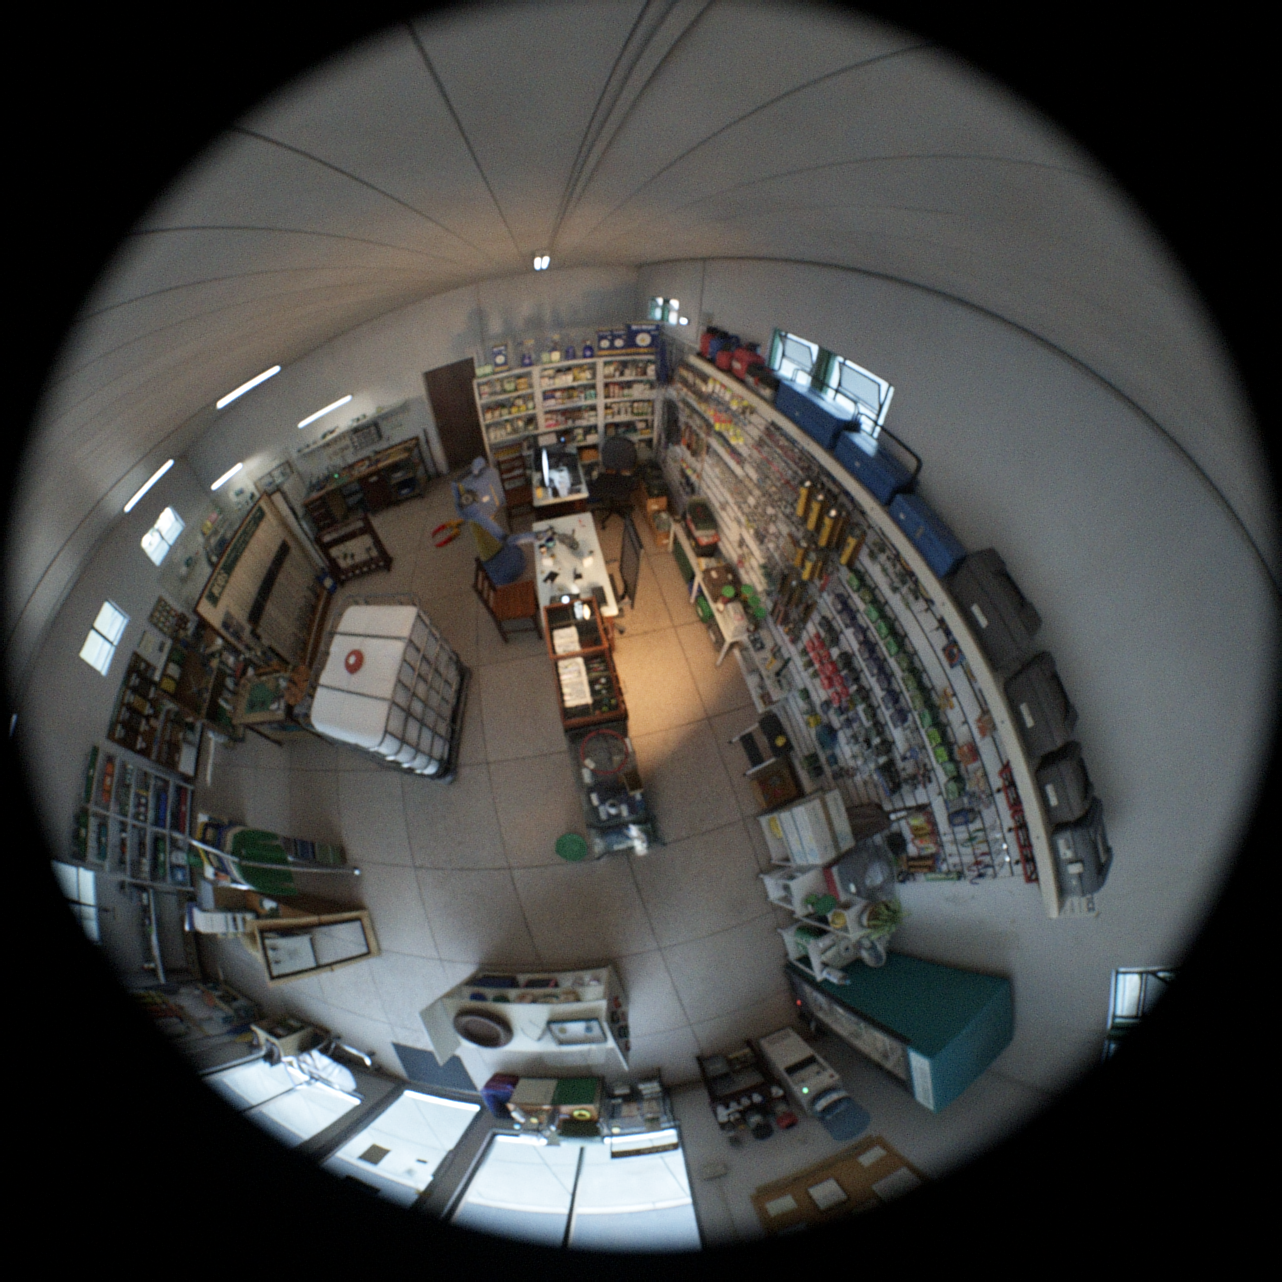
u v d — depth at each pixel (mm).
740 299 1783
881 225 273
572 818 2507
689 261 2094
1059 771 371
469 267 1385
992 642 713
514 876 2130
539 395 3565
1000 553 786
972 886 716
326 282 399
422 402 4046
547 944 1761
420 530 4432
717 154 184
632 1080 781
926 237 216
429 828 2257
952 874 811
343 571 3712
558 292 3332
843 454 1279
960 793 919
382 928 1467
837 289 1002
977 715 941
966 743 990
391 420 4000
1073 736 430
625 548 3056
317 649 3143
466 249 817
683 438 3542
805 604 2208
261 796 1811
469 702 3040
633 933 1894
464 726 2895
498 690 3139
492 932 1752
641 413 4193
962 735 1021
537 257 1360
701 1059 933
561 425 4038
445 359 3625
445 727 2556
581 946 1783
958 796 916
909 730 1392
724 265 1705
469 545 4235
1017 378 437
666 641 3531
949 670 1122
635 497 4789
